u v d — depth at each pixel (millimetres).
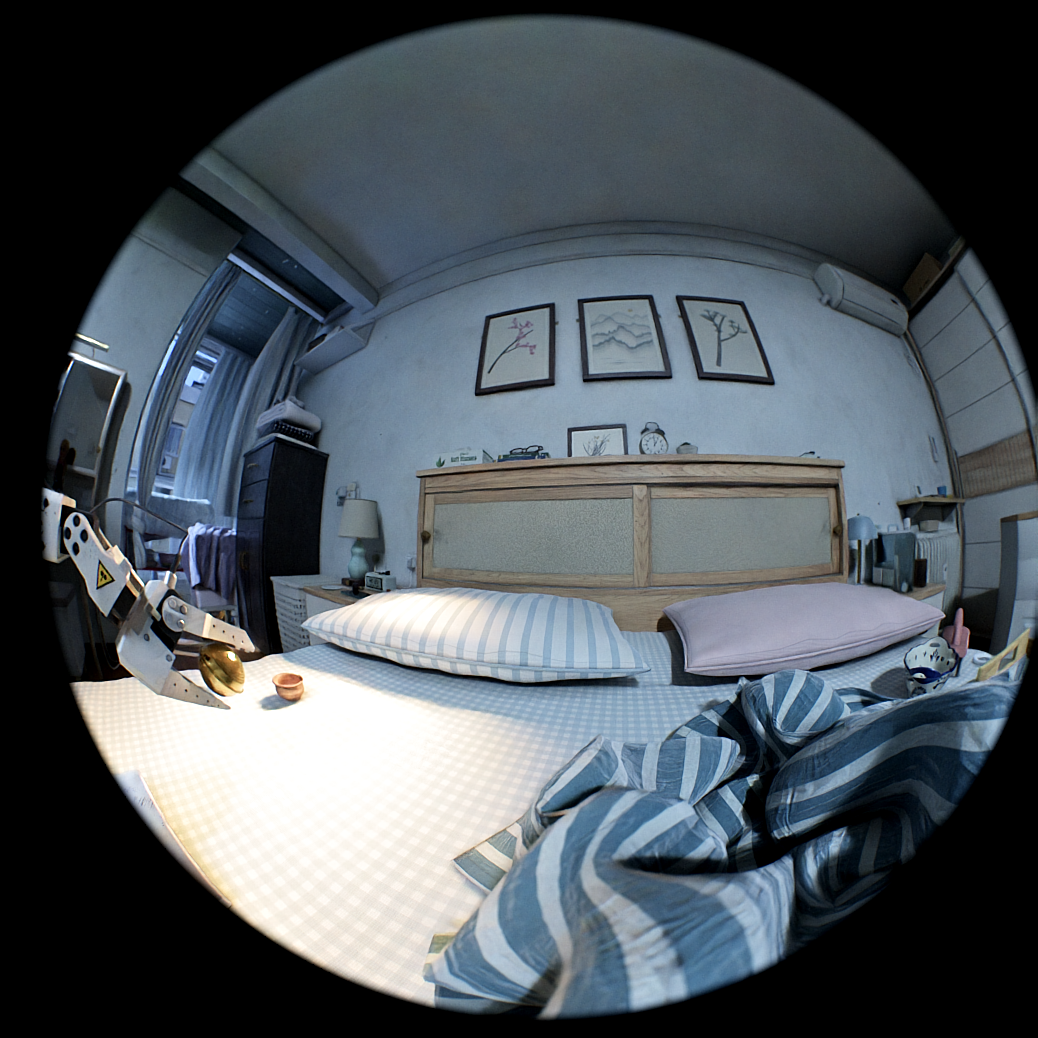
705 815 116
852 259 620
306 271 1208
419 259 1379
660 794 74
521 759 240
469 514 977
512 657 396
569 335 1176
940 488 494
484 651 405
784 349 914
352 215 827
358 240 1049
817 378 861
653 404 1055
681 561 813
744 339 961
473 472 981
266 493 1068
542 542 905
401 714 299
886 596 283
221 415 1524
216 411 1483
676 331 1056
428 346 1384
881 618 246
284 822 65
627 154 616
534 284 1267
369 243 1108
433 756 227
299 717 217
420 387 1353
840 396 820
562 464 893
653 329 1072
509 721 318
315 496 1413
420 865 83
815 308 856
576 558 874
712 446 983
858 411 785
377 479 1354
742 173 500
